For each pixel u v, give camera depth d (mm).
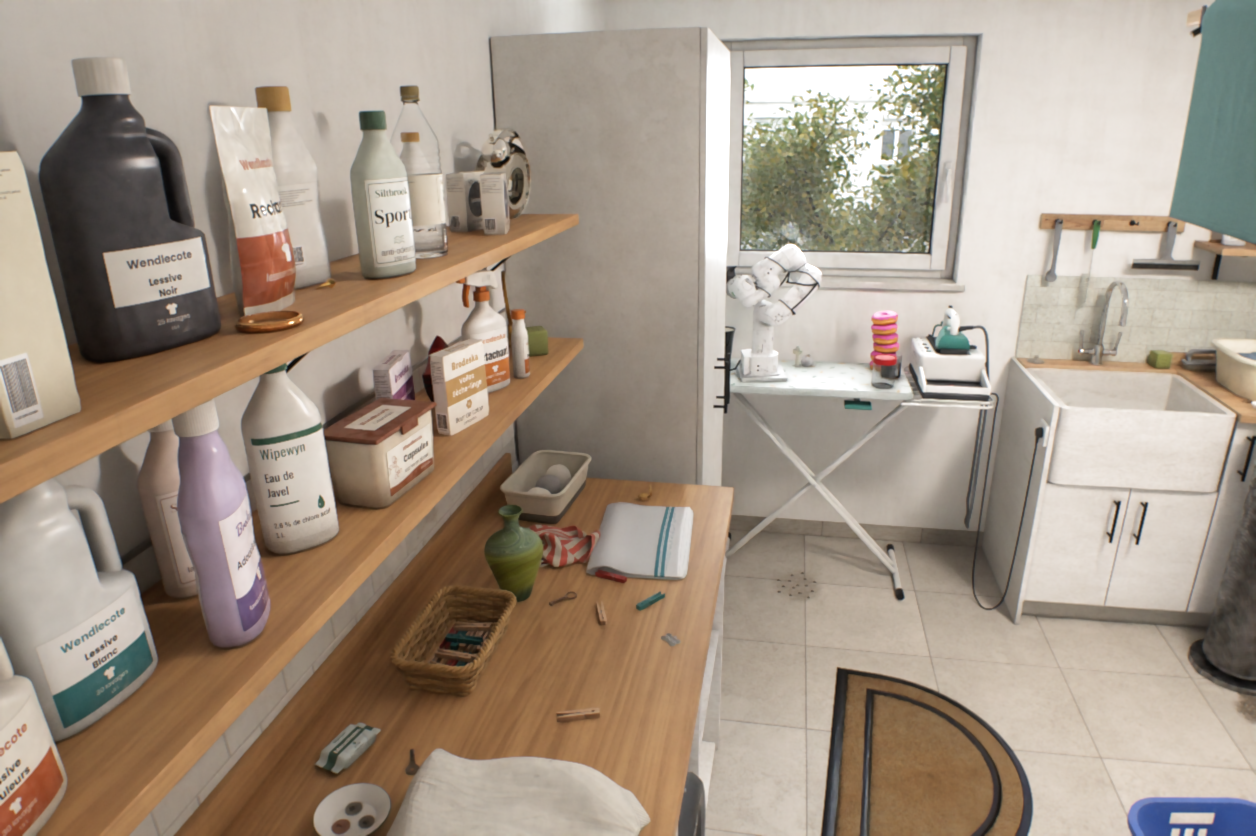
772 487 3700
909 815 2181
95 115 722
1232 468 2673
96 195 719
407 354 1428
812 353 3444
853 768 2356
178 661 834
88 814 637
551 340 2079
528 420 2323
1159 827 1875
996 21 2868
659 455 2278
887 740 2457
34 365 582
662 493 2127
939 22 2908
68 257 729
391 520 1138
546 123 2018
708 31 1880
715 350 2484
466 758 1237
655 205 2036
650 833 1096
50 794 630
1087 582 2924
